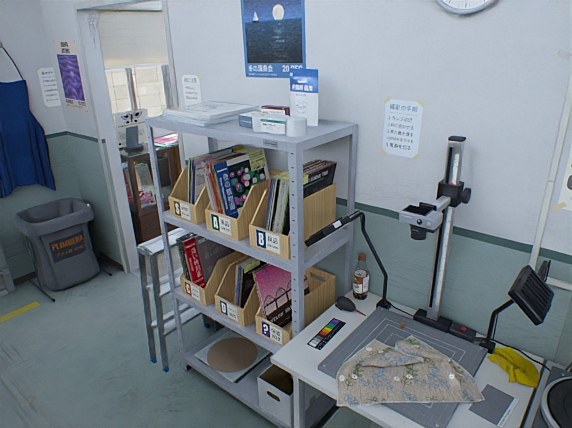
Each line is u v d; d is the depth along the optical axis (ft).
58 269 10.745
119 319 9.853
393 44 4.963
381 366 4.782
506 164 4.581
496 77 4.372
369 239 5.765
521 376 4.585
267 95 6.461
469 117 4.676
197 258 7.276
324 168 5.586
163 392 7.773
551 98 4.114
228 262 7.289
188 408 7.421
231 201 6.126
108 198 11.082
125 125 11.756
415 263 5.722
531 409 4.278
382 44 5.049
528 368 4.774
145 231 12.395
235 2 6.282
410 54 4.873
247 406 7.436
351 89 5.510
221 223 6.107
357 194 5.976
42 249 10.473
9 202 10.743
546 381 4.616
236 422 7.126
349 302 5.872
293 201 4.959
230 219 5.956
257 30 6.180
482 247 5.050
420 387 4.507
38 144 10.880
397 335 5.325
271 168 6.899
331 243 5.858
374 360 4.826
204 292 7.020
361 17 5.108
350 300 5.908
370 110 5.431
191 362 8.029
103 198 11.277
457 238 5.220
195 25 6.978
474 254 5.142
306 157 6.357
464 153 4.837
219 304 6.848
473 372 4.699
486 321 5.316
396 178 5.502
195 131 5.730
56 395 7.738
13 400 7.633
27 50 10.252
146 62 12.738
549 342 4.880
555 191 4.352
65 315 10.035
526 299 3.593
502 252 4.912
